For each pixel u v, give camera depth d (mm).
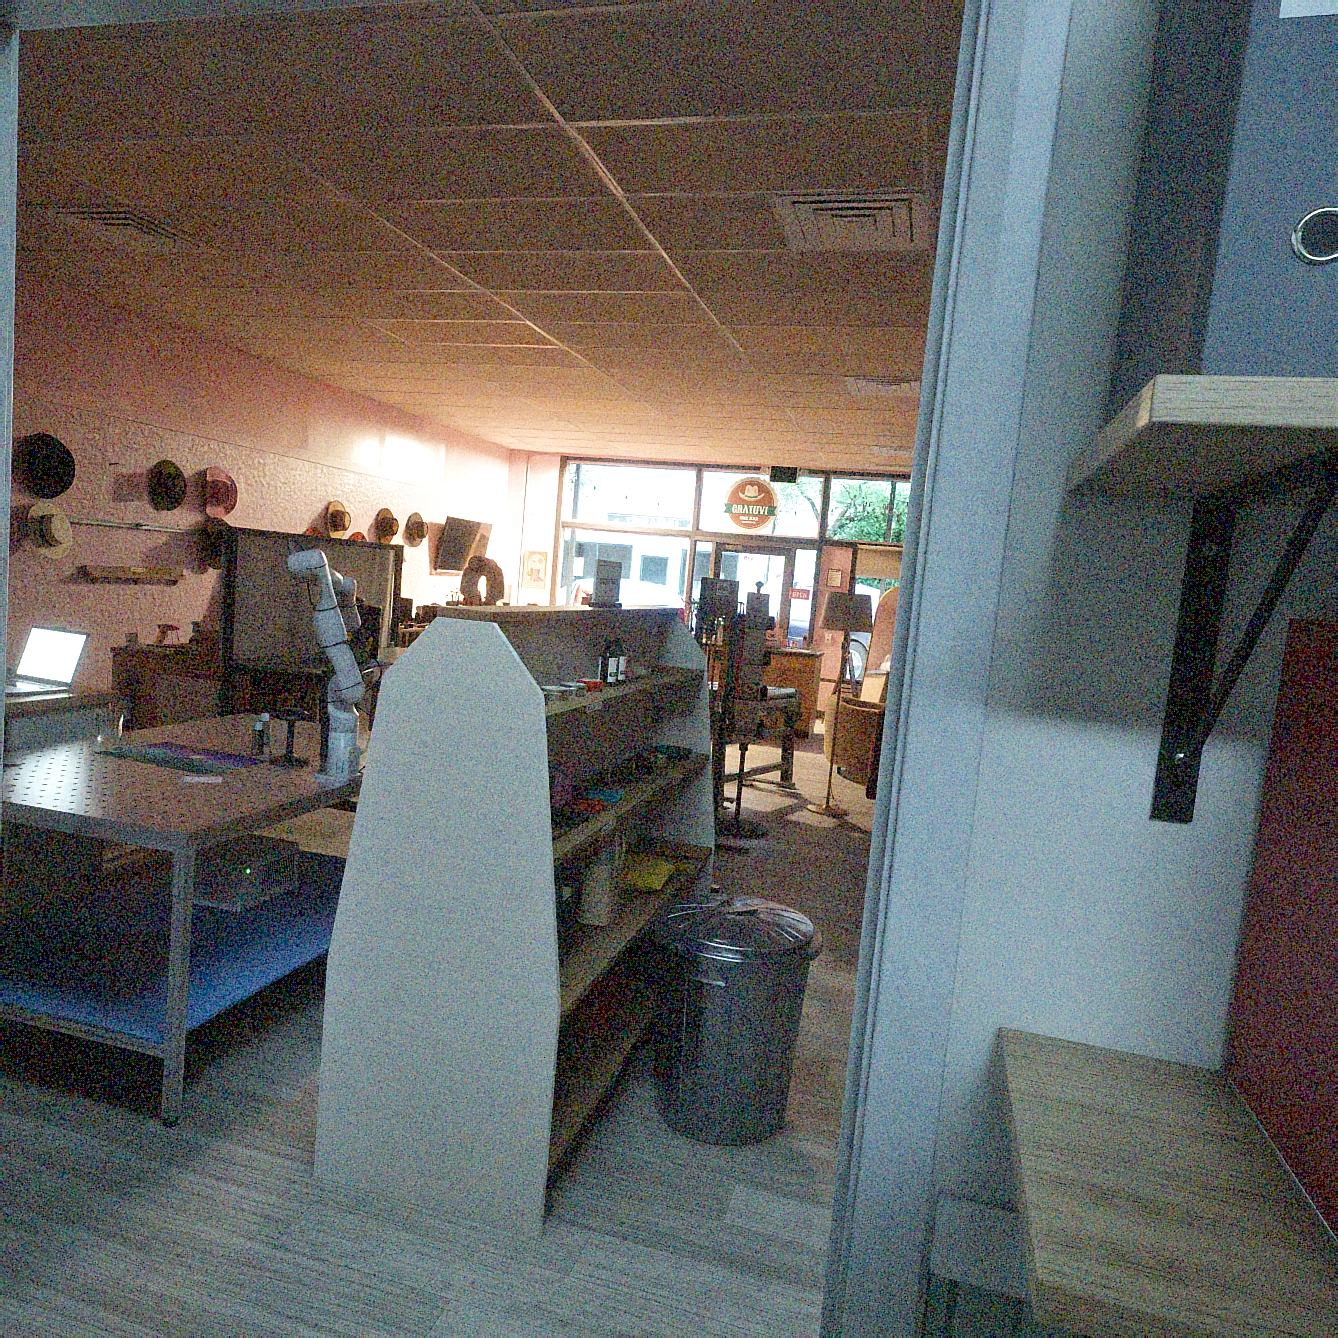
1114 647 636
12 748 3290
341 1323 1910
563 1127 2359
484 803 2158
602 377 7425
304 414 8493
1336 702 520
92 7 970
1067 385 634
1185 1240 455
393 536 10042
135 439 6783
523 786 2129
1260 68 376
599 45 2780
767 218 3952
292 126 3501
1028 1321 675
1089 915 651
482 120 3313
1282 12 372
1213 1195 493
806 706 9867
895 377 6546
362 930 2265
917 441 704
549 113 3217
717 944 2546
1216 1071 630
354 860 2259
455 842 2184
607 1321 1972
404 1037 2252
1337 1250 458
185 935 2460
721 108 3080
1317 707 543
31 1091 2598
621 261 4652
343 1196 2280
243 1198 2245
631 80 2958
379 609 5836
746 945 2550
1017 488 646
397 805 2219
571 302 5436
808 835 6014
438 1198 2253
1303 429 374
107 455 6574
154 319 6822
